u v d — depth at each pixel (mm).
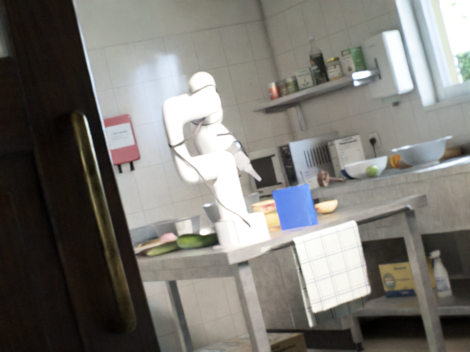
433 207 5142
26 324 1521
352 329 5925
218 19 7023
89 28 6594
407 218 3531
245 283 3226
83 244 1575
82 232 1576
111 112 6591
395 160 6095
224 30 7025
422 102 6005
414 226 3541
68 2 1609
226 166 3368
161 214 6668
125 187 6578
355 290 3287
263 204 3749
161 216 6666
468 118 5712
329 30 6591
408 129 6159
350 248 3300
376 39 6032
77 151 1588
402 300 5743
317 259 3238
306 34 6803
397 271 5856
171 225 4676
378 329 6440
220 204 3343
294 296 6310
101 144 1609
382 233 5527
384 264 5933
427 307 3532
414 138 6130
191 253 3448
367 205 3665
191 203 6772
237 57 7046
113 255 1530
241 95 7027
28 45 1569
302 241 3224
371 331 6434
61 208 1565
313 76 6837
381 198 5474
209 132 3442
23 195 1551
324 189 5810
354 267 3297
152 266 3628
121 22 6699
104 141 1612
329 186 6033
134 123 6654
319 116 6874
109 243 1530
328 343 6196
